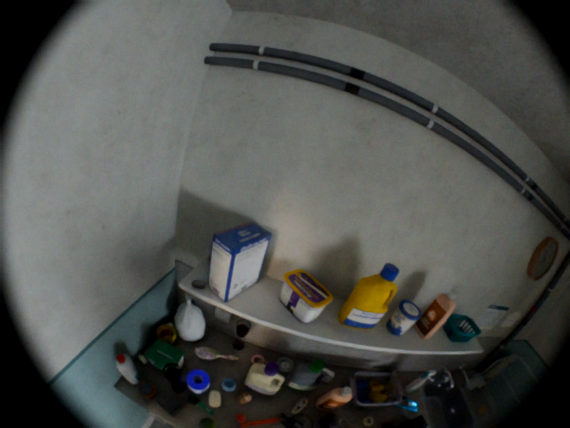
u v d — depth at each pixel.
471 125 0.509
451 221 0.627
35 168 0.159
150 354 0.552
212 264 0.572
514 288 0.664
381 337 0.605
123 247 0.481
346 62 0.523
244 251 0.559
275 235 0.734
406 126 0.560
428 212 0.632
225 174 0.690
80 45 0.147
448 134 0.504
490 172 0.542
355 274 0.742
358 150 0.609
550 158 0.426
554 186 0.467
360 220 0.676
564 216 0.453
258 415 0.549
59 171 0.216
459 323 0.737
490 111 0.471
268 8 0.458
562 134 0.270
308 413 0.607
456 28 0.262
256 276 0.709
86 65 0.183
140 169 0.481
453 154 0.556
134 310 0.566
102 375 0.344
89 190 0.312
